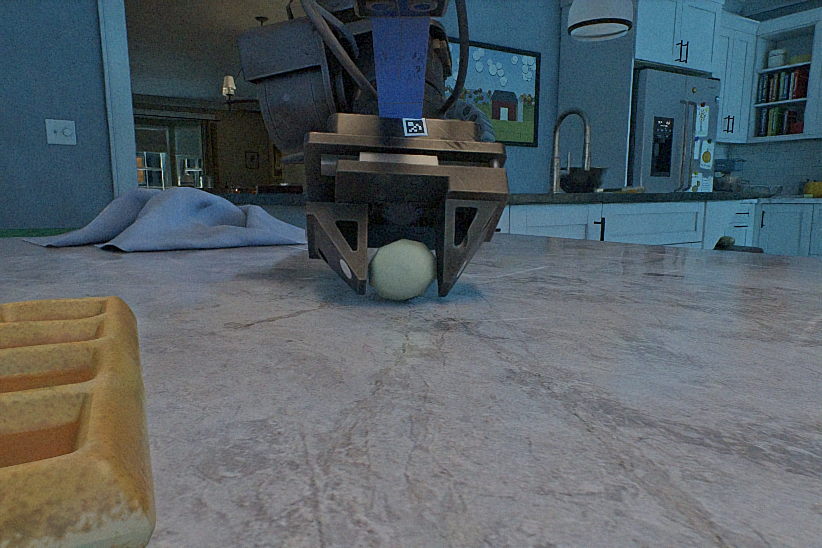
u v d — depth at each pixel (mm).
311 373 186
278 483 116
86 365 153
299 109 358
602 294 331
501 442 134
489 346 218
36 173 2820
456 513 105
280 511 106
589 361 199
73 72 2857
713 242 2457
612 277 398
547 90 4596
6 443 109
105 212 640
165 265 466
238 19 6318
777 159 5707
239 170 12422
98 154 2950
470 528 100
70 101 2863
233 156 12322
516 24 4346
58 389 119
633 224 2153
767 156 5777
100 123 2940
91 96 2907
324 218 304
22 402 116
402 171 293
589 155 2441
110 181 2991
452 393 167
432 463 124
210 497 111
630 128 4202
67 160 2882
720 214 2462
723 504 109
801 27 5193
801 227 5033
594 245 643
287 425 144
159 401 162
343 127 308
